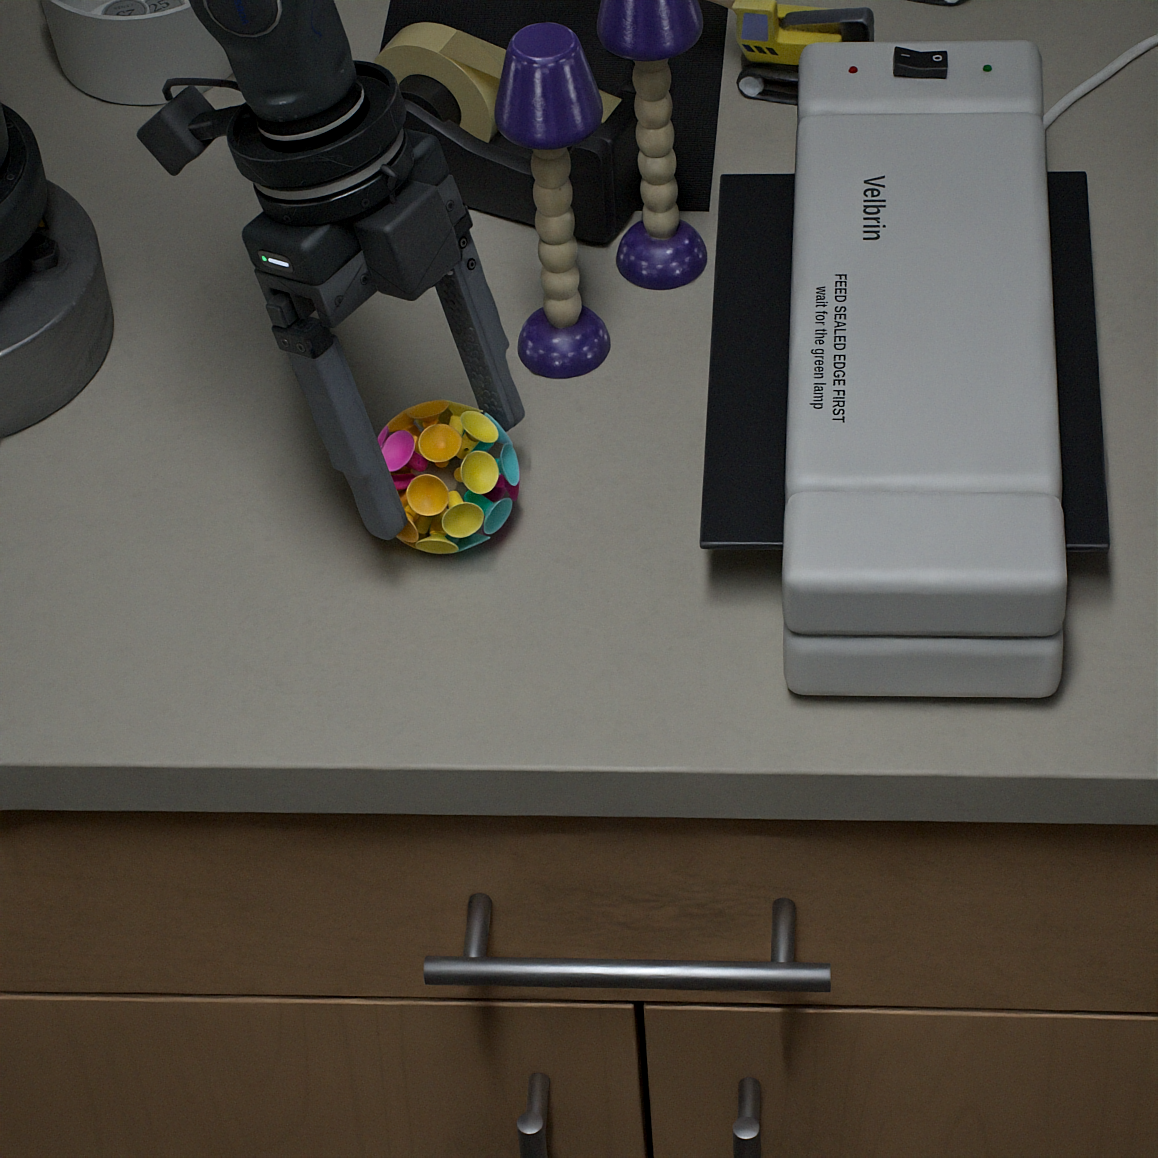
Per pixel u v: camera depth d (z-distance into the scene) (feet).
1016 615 4.300
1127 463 4.751
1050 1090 4.903
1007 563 4.280
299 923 4.749
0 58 5.582
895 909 4.640
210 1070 5.006
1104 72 5.354
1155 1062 4.839
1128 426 4.804
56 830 4.640
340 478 4.823
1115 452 4.768
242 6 4.125
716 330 4.803
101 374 5.012
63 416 4.951
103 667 4.586
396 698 4.514
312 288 4.308
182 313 5.100
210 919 4.756
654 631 4.573
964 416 4.477
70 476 4.859
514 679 4.526
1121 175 5.200
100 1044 4.978
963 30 5.485
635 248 5.069
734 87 5.415
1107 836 4.503
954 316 4.620
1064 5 5.515
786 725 4.439
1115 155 5.235
